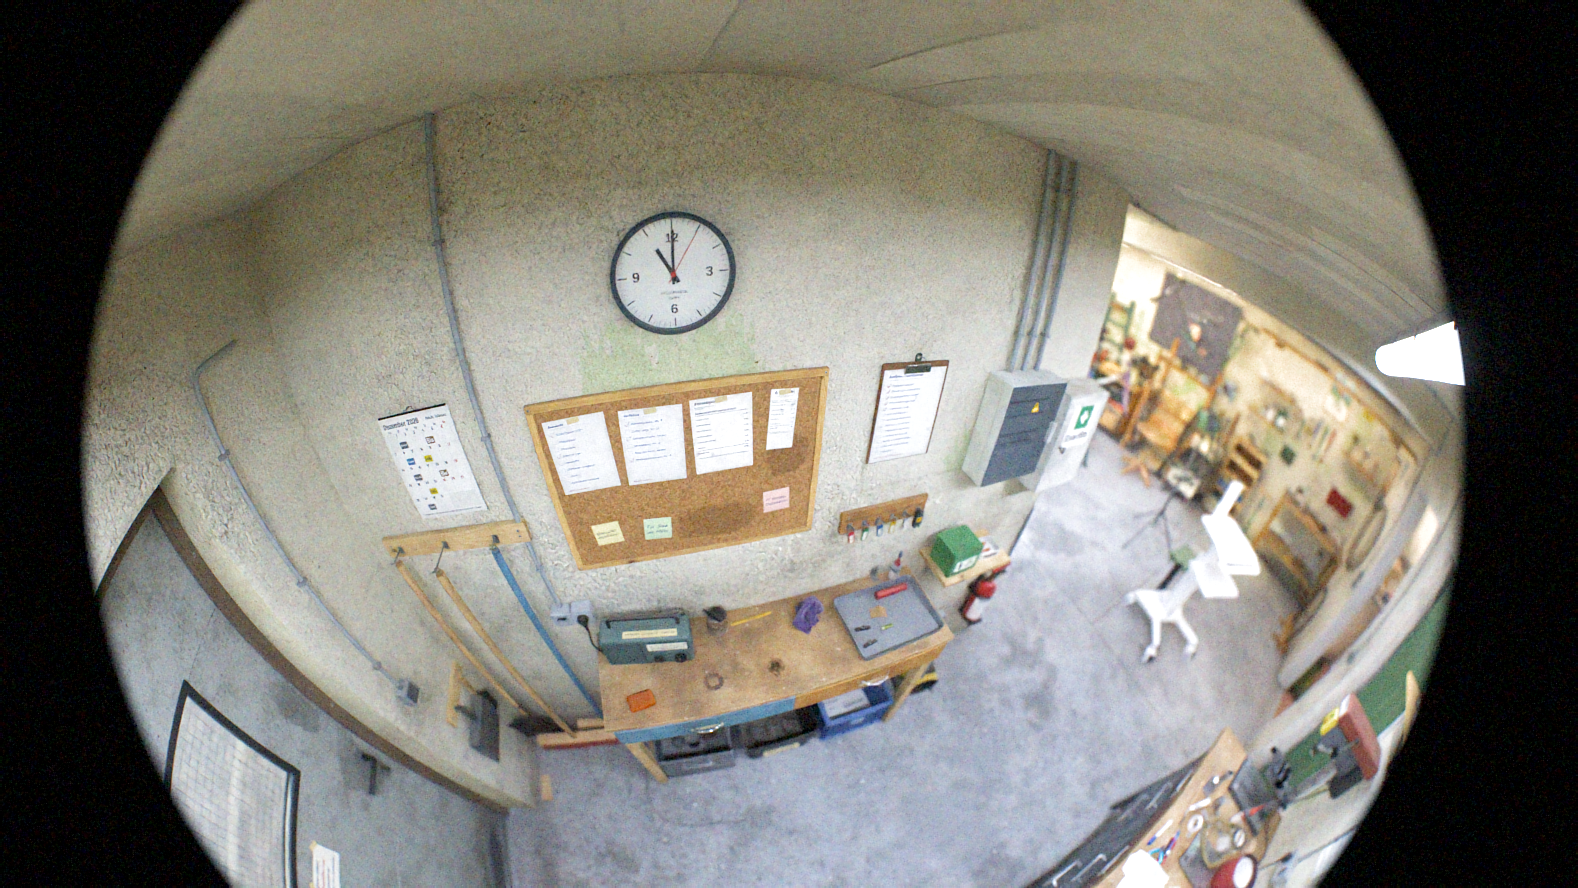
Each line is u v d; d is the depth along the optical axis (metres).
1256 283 0.930
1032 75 0.373
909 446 1.278
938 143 0.784
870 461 1.261
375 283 0.579
